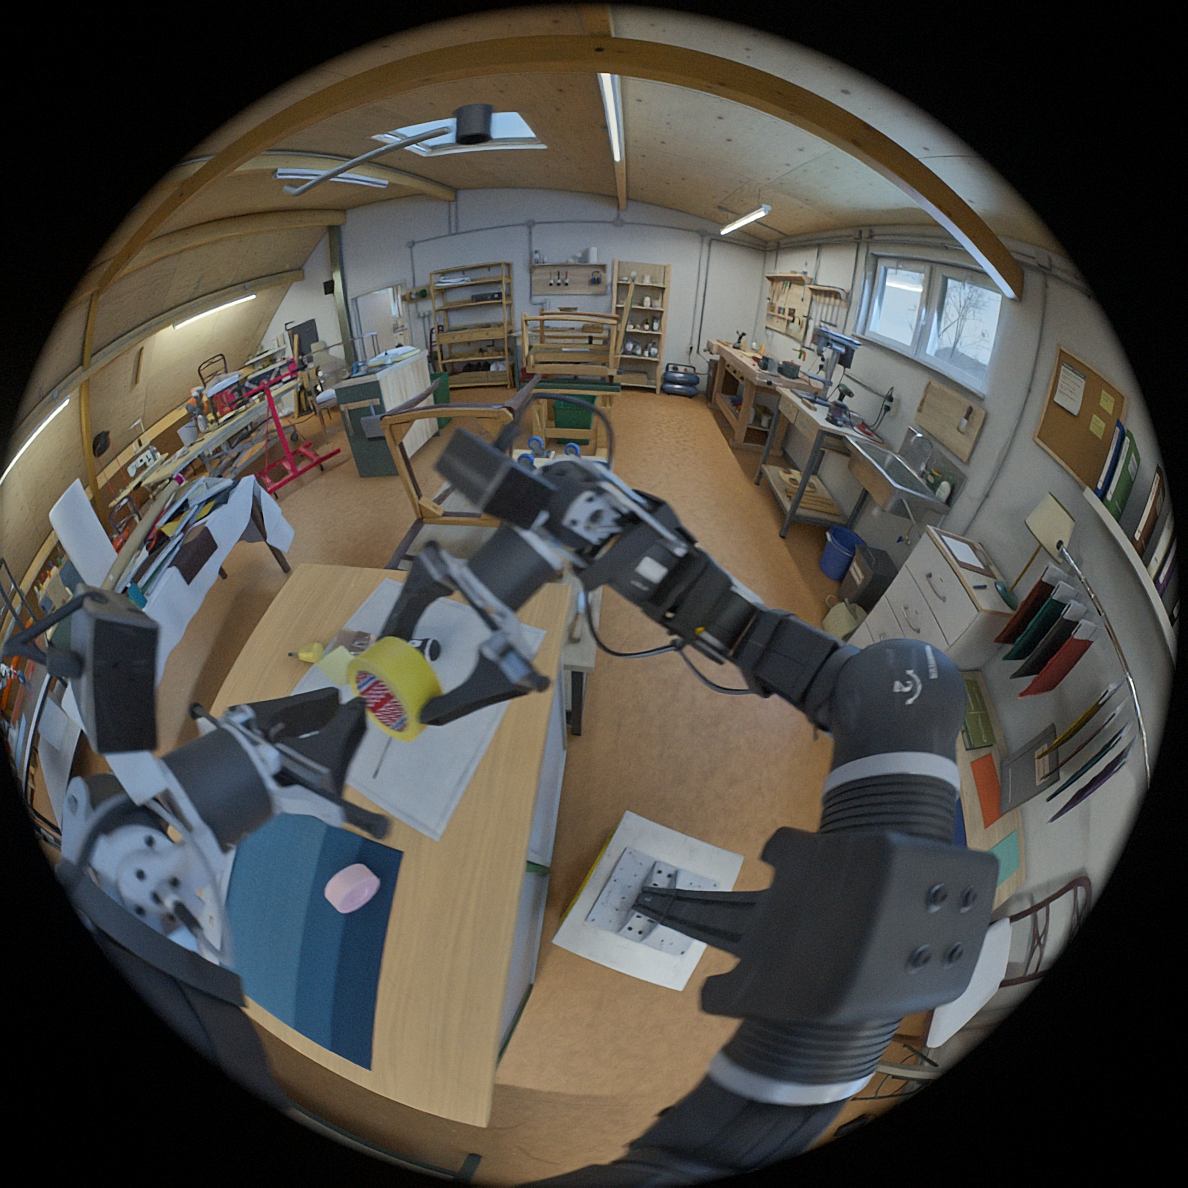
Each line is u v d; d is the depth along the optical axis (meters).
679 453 3.065
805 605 1.860
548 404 3.264
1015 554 0.767
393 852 0.346
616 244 3.123
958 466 1.086
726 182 1.439
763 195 1.432
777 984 0.090
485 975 0.253
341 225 2.551
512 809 0.402
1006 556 0.823
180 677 1.330
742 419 3.029
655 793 1.218
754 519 2.407
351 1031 0.147
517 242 3.154
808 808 1.126
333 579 0.664
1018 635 0.602
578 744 1.351
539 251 3.256
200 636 1.558
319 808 0.124
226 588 1.860
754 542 2.225
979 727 0.751
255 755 0.119
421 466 2.864
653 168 1.543
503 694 0.256
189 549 1.052
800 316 2.445
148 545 0.976
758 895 0.206
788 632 0.279
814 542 2.270
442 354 4.310
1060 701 0.444
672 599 0.323
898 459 1.498
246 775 0.109
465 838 0.372
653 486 2.634
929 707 0.152
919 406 1.235
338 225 2.517
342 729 0.179
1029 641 0.522
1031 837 0.360
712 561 0.318
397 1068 0.121
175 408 2.700
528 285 3.630
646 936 0.539
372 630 0.579
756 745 1.332
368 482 2.720
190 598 1.067
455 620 0.600
